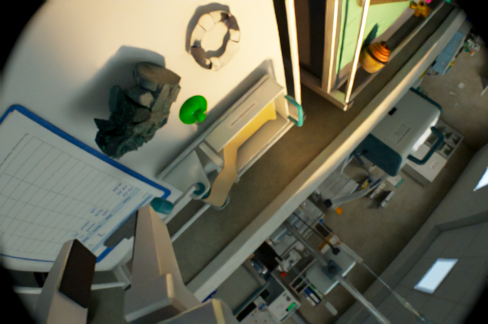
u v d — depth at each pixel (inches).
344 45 17.44
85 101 9.62
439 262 112.82
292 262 165.22
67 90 8.77
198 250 23.64
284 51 29.88
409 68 23.70
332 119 25.08
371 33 19.33
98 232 15.54
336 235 178.58
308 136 25.06
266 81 16.65
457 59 132.87
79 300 3.71
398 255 161.97
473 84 134.99
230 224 23.79
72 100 9.18
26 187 9.73
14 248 10.96
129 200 15.74
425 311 89.36
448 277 94.15
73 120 9.76
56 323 3.01
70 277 3.78
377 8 17.00
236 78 15.43
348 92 19.69
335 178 188.61
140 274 3.20
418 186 175.91
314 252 35.61
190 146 16.18
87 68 8.80
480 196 110.07
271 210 22.11
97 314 23.68
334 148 22.72
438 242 133.11
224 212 24.37
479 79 128.19
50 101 8.52
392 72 25.30
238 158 20.21
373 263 165.99
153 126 11.12
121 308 23.33
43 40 6.95
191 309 2.42
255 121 18.87
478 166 143.90
